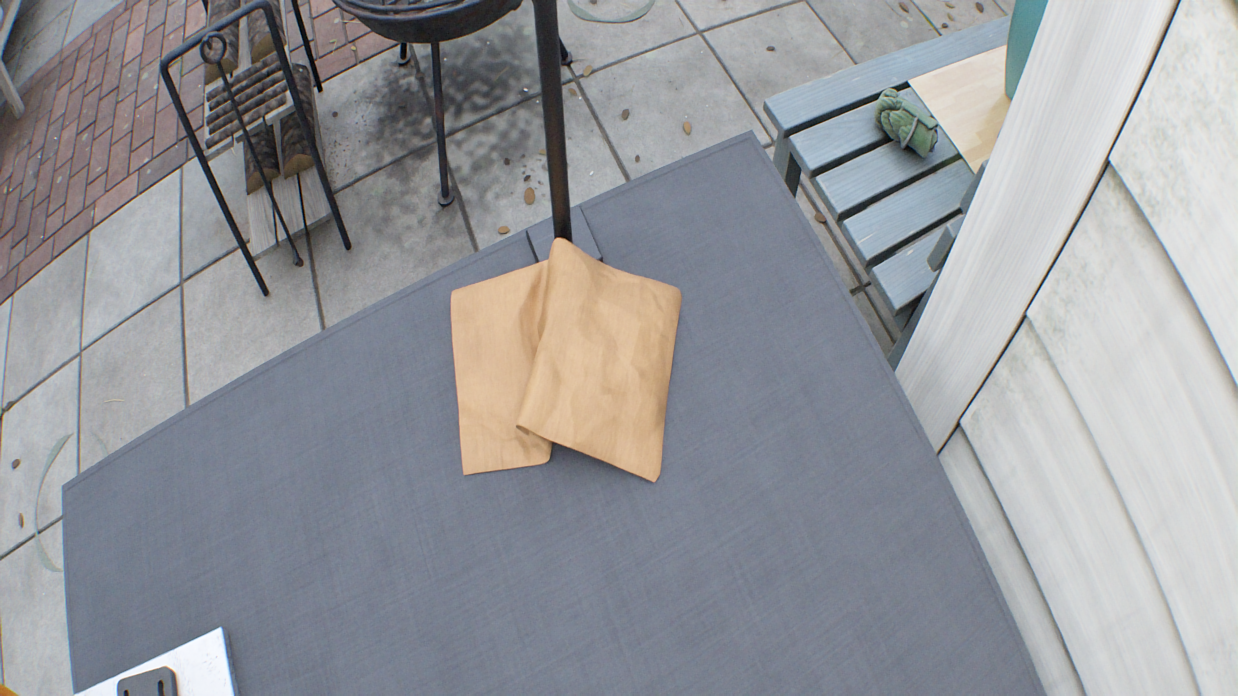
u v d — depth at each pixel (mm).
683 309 661
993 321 682
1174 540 473
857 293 1577
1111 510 568
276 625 532
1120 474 537
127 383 1487
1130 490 526
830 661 520
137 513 570
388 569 557
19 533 1291
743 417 613
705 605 544
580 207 700
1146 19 379
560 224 649
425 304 668
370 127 1824
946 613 530
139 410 1454
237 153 1811
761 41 1950
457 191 1719
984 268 674
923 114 1098
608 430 579
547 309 607
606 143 1773
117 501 574
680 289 671
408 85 1891
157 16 2205
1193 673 463
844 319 655
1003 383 700
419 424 614
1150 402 486
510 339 632
